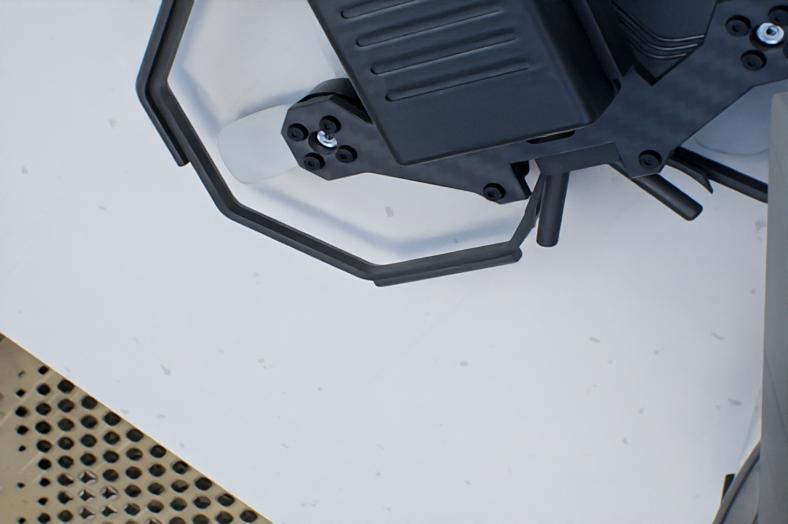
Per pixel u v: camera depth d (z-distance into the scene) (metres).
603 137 0.284
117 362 0.392
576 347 0.345
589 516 0.369
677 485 0.356
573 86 0.260
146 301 0.378
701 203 0.318
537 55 0.258
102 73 0.348
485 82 0.264
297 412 0.381
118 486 0.855
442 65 0.265
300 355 0.372
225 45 0.335
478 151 0.294
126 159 0.358
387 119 0.273
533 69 0.260
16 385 0.838
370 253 0.350
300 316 0.366
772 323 0.153
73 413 0.836
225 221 0.358
